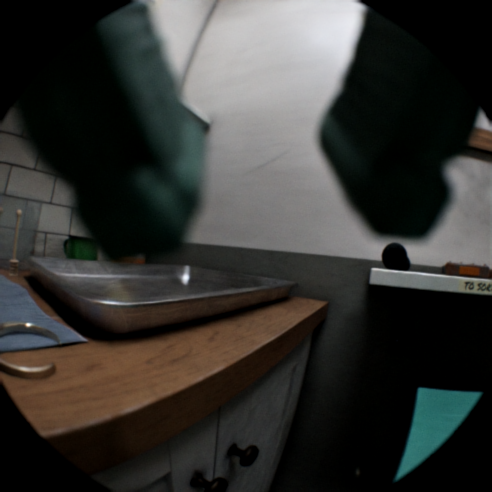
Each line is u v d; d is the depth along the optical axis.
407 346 0.439
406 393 0.418
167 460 0.135
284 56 0.627
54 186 0.491
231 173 0.680
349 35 0.519
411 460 0.102
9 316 0.130
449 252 0.410
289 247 0.590
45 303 0.205
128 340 0.177
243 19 0.732
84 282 0.354
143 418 0.096
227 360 0.173
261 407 0.322
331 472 0.460
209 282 0.627
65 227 0.540
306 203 0.577
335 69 0.548
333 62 0.550
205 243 0.702
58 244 0.524
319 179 0.565
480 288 0.220
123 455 0.079
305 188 0.581
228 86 0.718
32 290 0.234
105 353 0.142
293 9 0.619
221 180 0.694
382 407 0.441
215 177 0.704
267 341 0.230
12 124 0.320
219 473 0.210
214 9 0.843
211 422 0.189
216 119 0.725
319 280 0.551
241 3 0.757
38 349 0.110
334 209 0.546
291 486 0.503
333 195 0.548
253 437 0.313
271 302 0.456
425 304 0.430
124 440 0.082
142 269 0.539
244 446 0.286
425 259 0.439
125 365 0.134
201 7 0.774
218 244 0.682
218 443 0.203
